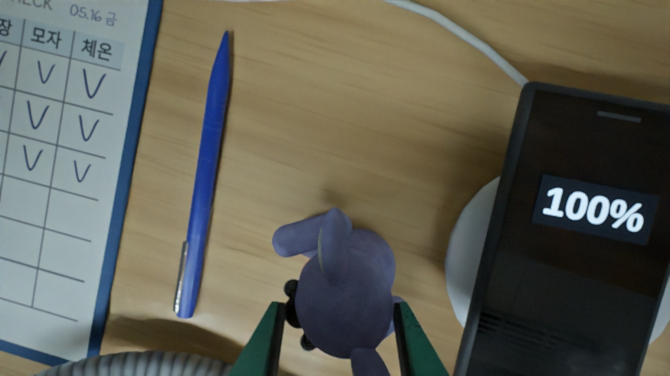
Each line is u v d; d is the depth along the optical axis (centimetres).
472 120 19.7
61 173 21.8
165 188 21.7
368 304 14.0
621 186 17.4
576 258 17.9
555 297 18.2
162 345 22.7
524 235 18.0
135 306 22.6
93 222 21.9
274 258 21.5
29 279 22.7
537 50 19.1
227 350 22.3
